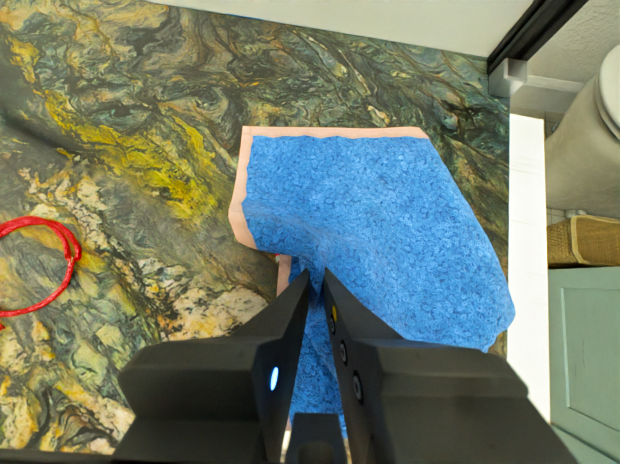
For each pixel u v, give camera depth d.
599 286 0.621
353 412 0.070
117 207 0.166
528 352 0.151
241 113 0.183
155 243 0.161
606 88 0.523
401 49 0.198
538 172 0.178
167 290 0.154
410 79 0.191
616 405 0.554
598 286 0.623
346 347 0.074
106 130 0.179
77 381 0.142
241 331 0.072
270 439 0.063
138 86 0.188
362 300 0.127
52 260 0.158
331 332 0.100
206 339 0.056
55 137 0.177
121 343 0.147
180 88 0.187
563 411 0.655
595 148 0.587
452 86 0.190
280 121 0.182
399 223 0.155
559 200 0.861
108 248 0.160
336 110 0.185
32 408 0.139
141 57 0.194
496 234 0.165
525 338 0.153
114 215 0.165
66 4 0.205
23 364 0.144
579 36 0.763
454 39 0.189
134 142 0.177
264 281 0.156
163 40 0.197
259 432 0.051
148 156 0.175
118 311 0.151
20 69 0.190
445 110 0.186
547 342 0.153
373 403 0.050
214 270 0.157
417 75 0.192
